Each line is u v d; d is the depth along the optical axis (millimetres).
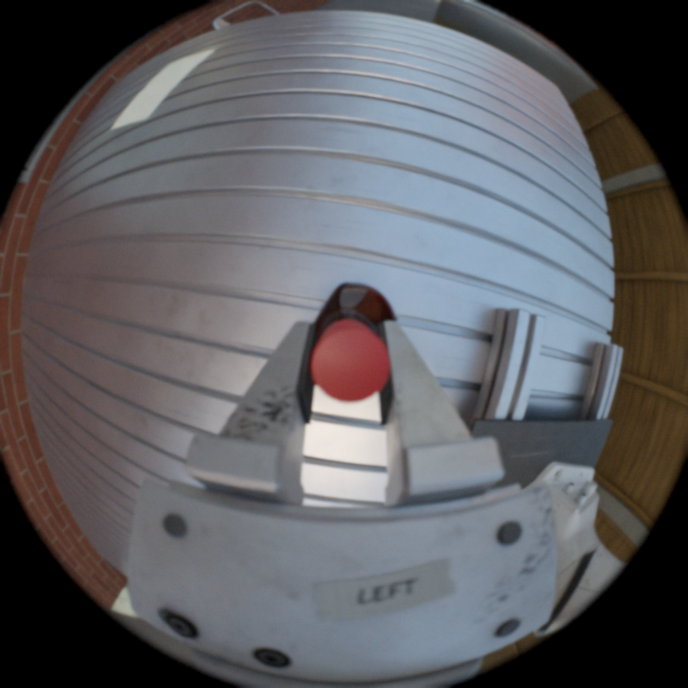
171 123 210
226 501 54
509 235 232
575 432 212
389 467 76
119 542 306
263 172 225
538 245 233
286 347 89
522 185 224
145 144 212
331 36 188
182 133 214
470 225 233
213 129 215
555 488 196
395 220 232
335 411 253
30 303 234
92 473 275
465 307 242
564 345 246
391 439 76
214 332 244
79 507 303
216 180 225
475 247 235
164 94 196
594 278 236
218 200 228
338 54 198
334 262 237
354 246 235
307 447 258
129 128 203
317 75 206
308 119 225
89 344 245
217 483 51
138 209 226
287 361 84
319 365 67
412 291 240
